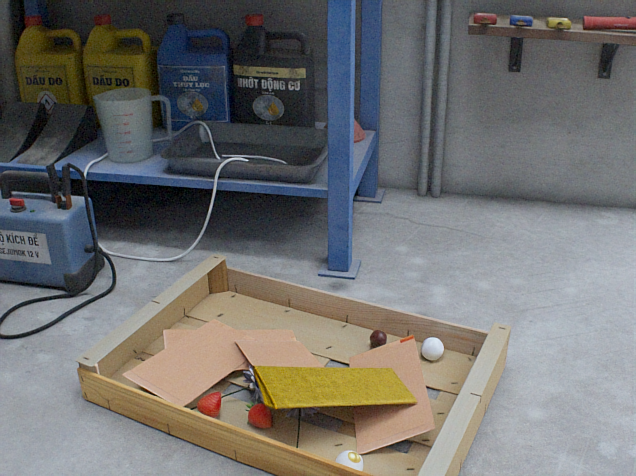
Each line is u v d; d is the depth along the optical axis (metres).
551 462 0.989
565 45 1.640
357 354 1.224
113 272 1.434
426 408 1.026
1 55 1.846
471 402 0.993
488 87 1.726
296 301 1.346
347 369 1.097
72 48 1.755
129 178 1.496
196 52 1.662
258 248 1.593
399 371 1.125
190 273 1.329
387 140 1.845
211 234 1.657
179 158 1.451
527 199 1.834
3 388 1.139
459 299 1.395
